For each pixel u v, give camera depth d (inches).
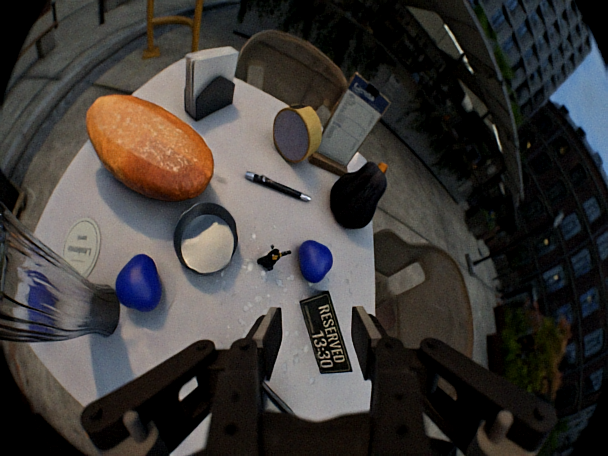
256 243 11.19
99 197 6.25
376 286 31.08
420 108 111.09
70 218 4.53
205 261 9.00
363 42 84.66
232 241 10.27
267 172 13.85
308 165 16.67
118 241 6.52
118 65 32.60
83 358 3.04
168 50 48.95
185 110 11.82
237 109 14.96
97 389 2.95
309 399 8.77
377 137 109.83
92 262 5.10
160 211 8.56
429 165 157.97
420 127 123.01
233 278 9.63
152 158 6.43
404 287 63.32
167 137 7.10
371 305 14.01
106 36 29.54
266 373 2.72
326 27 80.43
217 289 8.93
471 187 167.58
